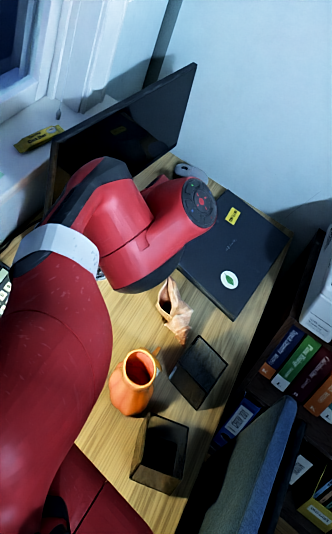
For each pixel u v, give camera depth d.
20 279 0.463
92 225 0.623
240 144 1.439
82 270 0.471
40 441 0.323
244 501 0.747
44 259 0.467
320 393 1.236
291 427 0.841
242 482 0.787
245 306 1.171
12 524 0.298
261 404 1.278
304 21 1.212
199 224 0.640
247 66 1.339
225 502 0.798
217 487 0.878
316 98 1.263
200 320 1.113
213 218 0.661
